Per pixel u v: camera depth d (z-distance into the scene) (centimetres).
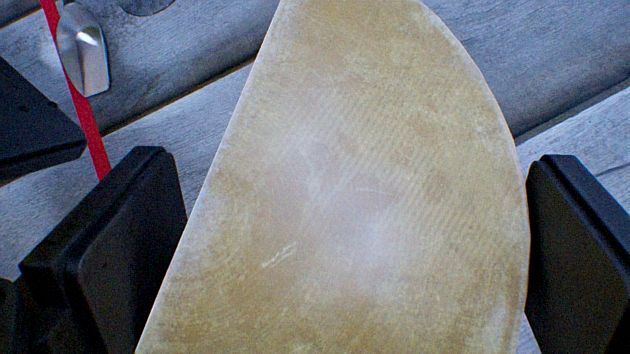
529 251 8.4
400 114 8.9
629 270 5.9
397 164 8.6
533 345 28.7
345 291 8.1
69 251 6.3
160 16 41.1
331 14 9.3
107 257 6.9
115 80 39.5
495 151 8.8
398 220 8.4
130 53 40.2
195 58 39.1
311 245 8.3
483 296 8.2
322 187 8.5
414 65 9.1
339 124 8.8
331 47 9.1
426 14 9.4
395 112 8.9
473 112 8.9
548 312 7.9
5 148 10.0
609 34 34.8
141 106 38.3
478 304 8.2
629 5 35.3
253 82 8.9
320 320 8.0
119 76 39.6
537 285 8.2
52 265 5.9
